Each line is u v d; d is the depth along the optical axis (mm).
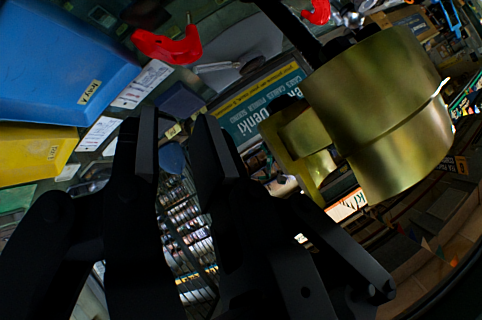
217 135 71
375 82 74
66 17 81
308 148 118
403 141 79
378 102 76
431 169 74
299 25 145
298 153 129
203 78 370
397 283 976
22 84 95
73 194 411
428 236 961
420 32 2108
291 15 144
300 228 57
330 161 220
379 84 74
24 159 171
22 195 218
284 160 141
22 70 84
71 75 150
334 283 55
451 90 2537
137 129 61
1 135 91
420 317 449
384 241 1425
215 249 61
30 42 72
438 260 847
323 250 54
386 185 88
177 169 2030
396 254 1100
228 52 329
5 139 97
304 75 2637
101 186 522
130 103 293
